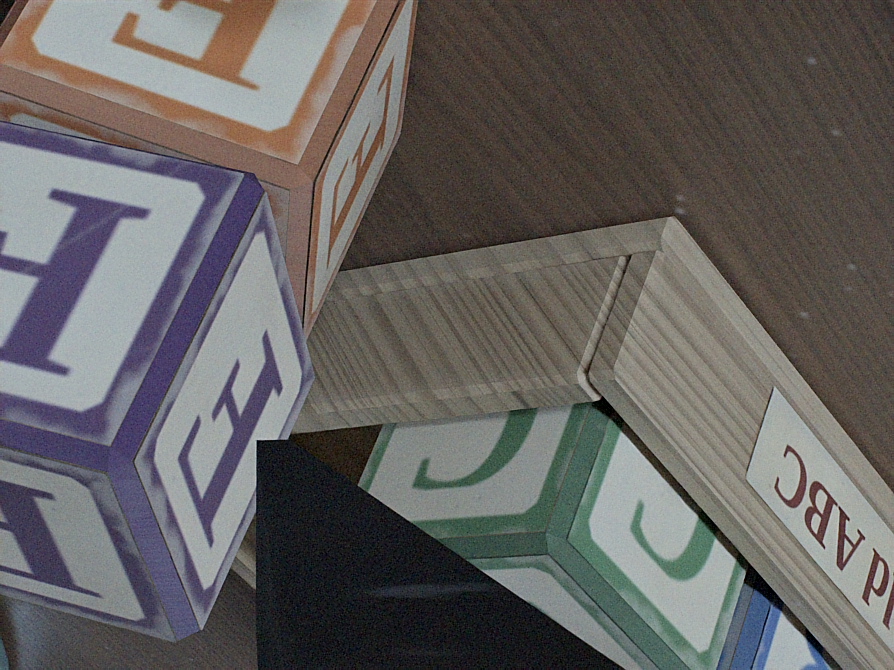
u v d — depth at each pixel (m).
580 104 0.304
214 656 0.499
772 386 0.332
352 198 0.298
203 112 0.268
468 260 0.337
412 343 0.332
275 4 0.278
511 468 0.316
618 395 0.306
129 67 0.271
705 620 0.326
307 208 0.272
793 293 0.322
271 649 0.086
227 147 0.267
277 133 0.268
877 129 0.288
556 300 0.319
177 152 0.268
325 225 0.285
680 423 0.311
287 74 0.272
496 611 0.079
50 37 0.272
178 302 0.254
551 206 0.325
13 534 0.266
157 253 0.258
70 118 0.270
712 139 0.301
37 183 0.266
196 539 0.268
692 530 0.326
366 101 0.283
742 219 0.313
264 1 0.278
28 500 0.257
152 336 0.252
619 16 0.288
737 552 0.334
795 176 0.301
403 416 0.329
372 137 0.297
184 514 0.263
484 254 0.336
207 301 0.256
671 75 0.293
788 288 0.322
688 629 0.323
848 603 0.340
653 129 0.303
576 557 0.306
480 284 0.332
